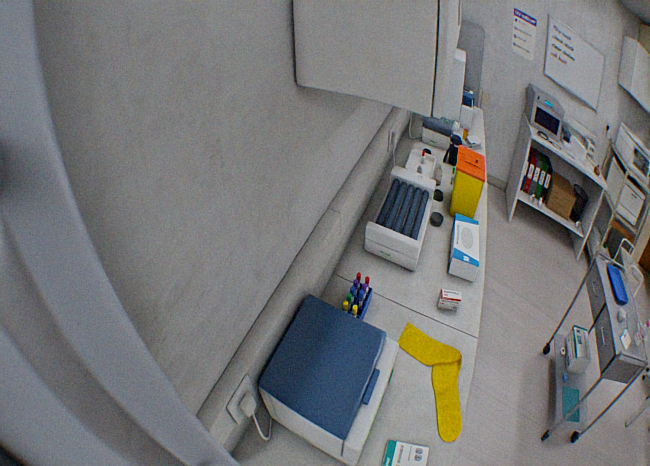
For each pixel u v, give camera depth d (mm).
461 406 725
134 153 304
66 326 57
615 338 682
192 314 482
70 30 153
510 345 1740
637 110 1105
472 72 2094
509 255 2307
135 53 256
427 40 413
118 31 219
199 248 469
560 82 1849
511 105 2416
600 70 1366
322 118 771
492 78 2415
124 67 248
